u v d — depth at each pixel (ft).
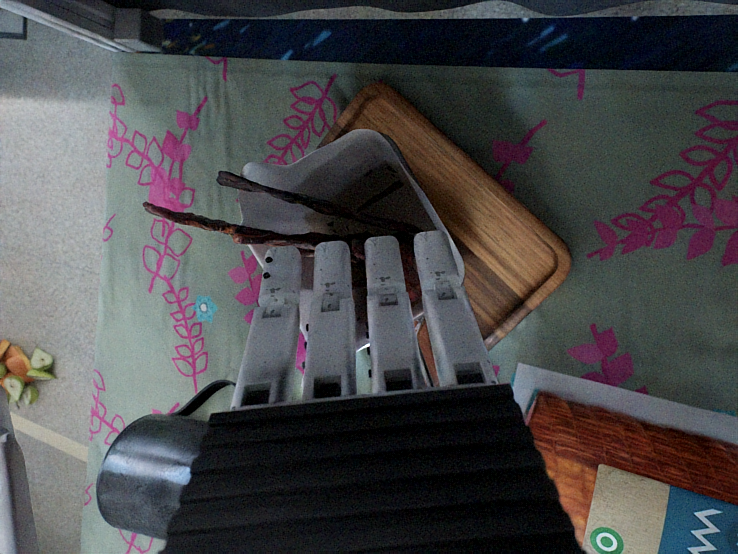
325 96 1.288
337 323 0.531
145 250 1.572
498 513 0.294
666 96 1.001
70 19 1.321
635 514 0.895
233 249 1.441
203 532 0.302
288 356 0.505
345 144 0.990
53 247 5.604
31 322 5.851
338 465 0.339
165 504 1.197
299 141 1.329
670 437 0.949
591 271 1.079
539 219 1.074
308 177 1.044
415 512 0.300
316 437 0.363
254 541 0.288
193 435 1.289
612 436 0.949
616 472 0.915
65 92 5.330
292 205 1.122
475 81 1.140
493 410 0.364
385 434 0.360
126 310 1.624
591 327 1.088
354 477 0.322
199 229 1.483
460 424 0.361
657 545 0.884
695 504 0.868
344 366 0.477
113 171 1.587
